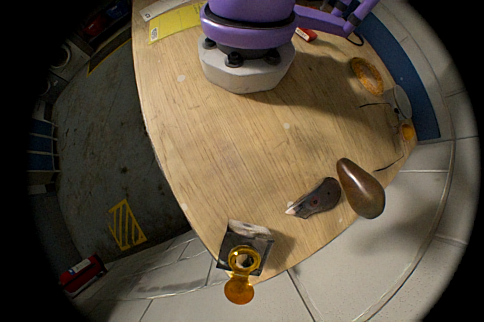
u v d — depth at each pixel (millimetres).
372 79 225
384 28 153
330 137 203
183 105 178
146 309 170
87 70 812
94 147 886
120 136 938
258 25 87
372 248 145
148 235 957
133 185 953
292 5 71
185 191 177
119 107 933
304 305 123
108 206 904
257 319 126
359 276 119
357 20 90
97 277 391
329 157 202
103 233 875
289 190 193
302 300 134
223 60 138
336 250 193
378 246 140
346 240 199
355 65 203
